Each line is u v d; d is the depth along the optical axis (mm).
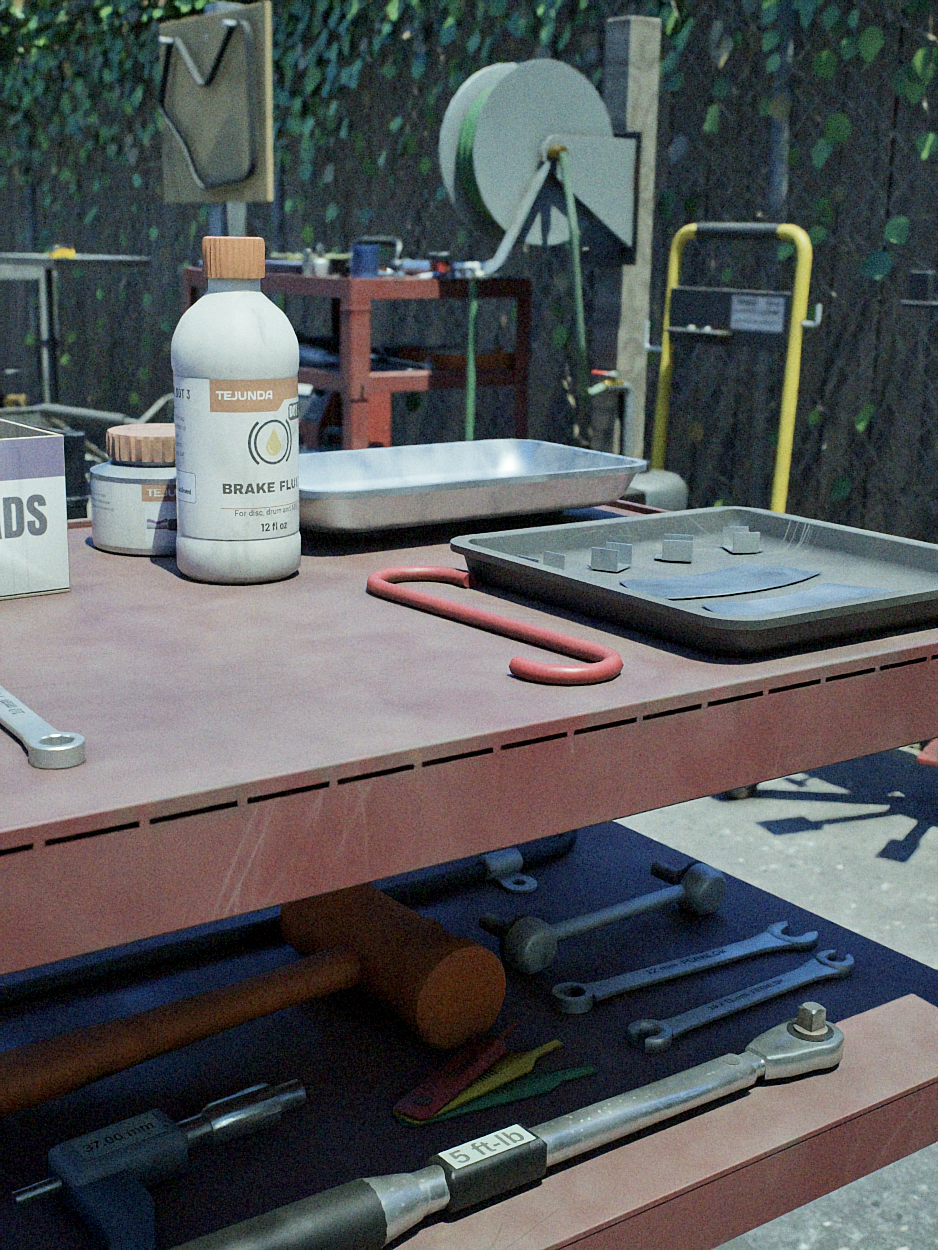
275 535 782
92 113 6499
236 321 754
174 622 707
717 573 807
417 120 4739
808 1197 710
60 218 6914
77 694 596
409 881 962
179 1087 727
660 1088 700
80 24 6336
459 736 539
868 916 2358
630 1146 686
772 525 889
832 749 652
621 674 636
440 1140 688
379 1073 742
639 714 584
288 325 775
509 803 556
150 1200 618
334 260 3682
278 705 587
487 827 553
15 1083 684
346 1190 605
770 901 942
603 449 3886
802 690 634
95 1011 796
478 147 3426
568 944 880
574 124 3559
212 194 4597
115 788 497
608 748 579
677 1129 700
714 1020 793
